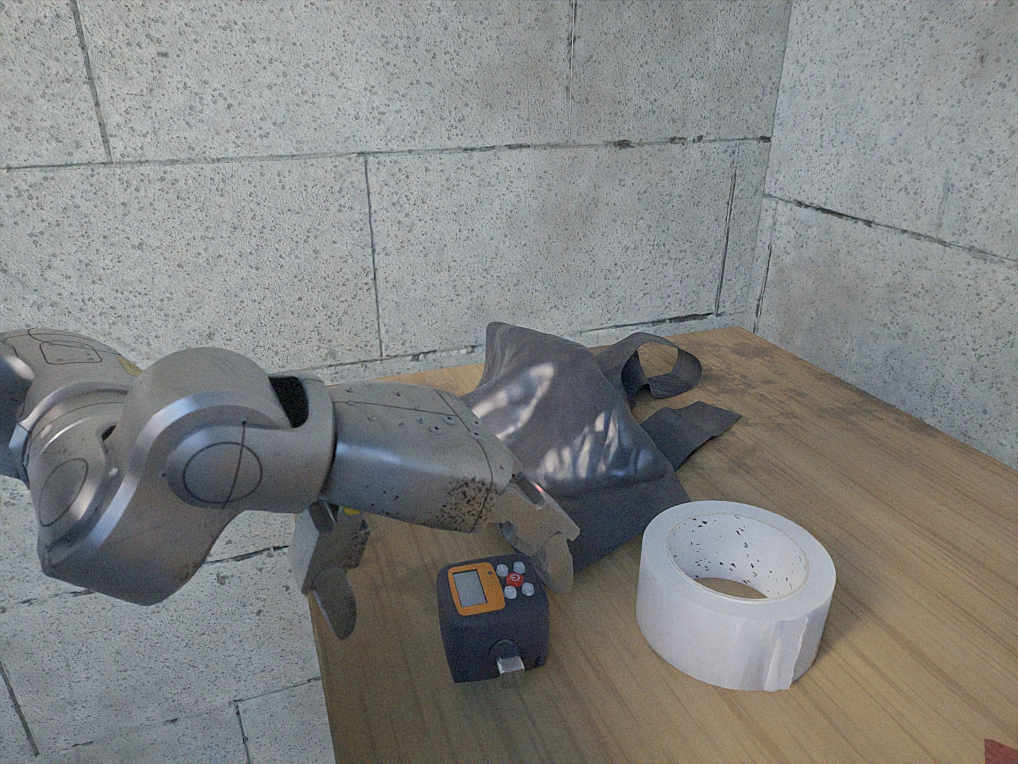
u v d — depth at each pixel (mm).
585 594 448
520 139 754
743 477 574
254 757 968
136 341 697
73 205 631
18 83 583
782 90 839
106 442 274
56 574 248
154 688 866
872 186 741
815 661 399
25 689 805
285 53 644
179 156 647
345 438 280
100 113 614
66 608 783
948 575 466
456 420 324
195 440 245
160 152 640
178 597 828
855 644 411
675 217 862
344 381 792
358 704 372
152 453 244
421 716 365
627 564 475
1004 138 606
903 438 633
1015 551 489
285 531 843
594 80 758
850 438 633
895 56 693
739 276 934
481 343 836
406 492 288
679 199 853
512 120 743
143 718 878
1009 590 453
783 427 651
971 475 578
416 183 733
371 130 697
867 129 736
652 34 760
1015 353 625
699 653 380
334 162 695
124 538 247
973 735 356
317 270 732
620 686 383
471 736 355
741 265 927
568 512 490
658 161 823
